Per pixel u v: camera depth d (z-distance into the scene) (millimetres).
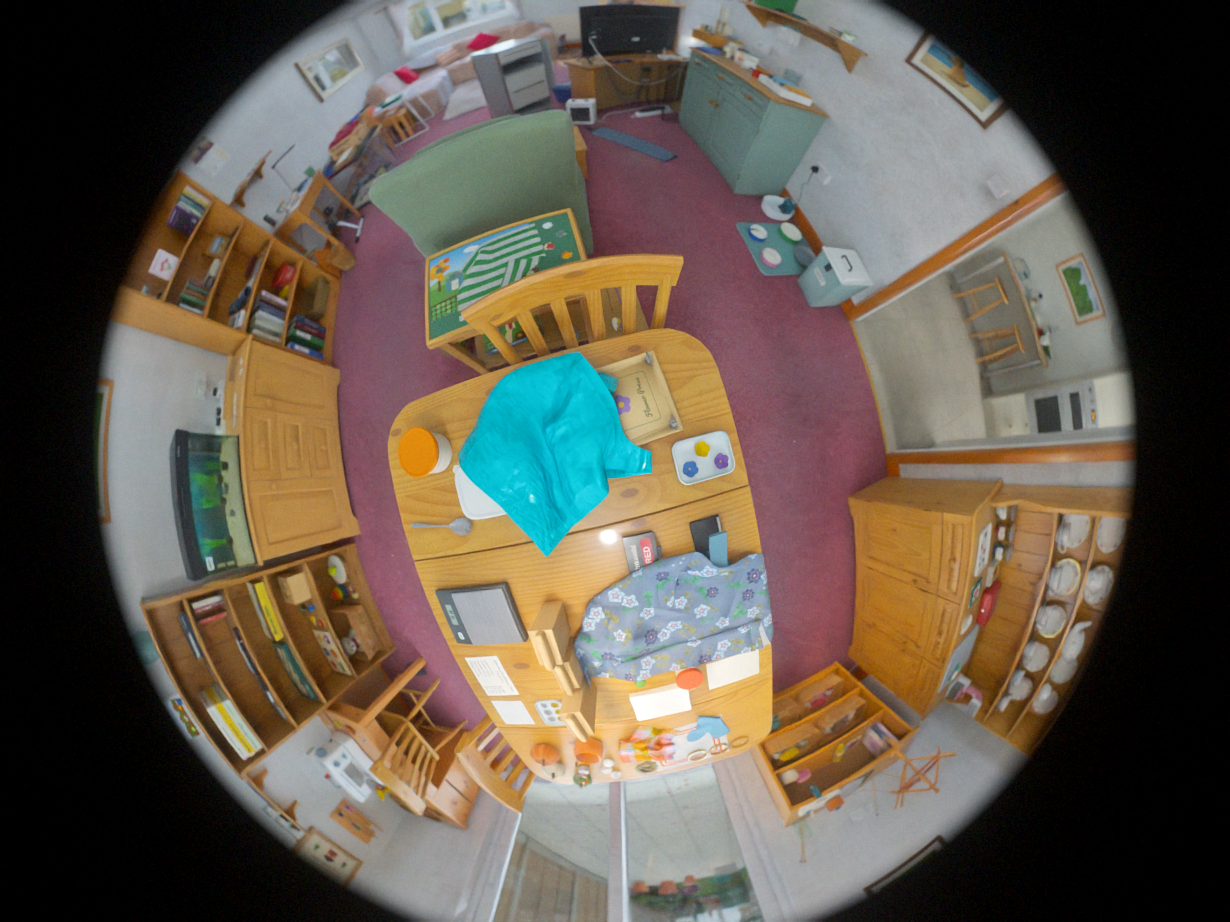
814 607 1329
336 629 1060
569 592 606
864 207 866
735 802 754
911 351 1404
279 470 826
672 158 1452
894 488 1146
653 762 572
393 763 550
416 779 614
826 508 1355
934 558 713
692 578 605
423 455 535
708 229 1426
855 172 765
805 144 895
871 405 1382
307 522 948
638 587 583
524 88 1075
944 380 1398
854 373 1390
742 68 621
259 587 564
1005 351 983
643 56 969
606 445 541
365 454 1364
